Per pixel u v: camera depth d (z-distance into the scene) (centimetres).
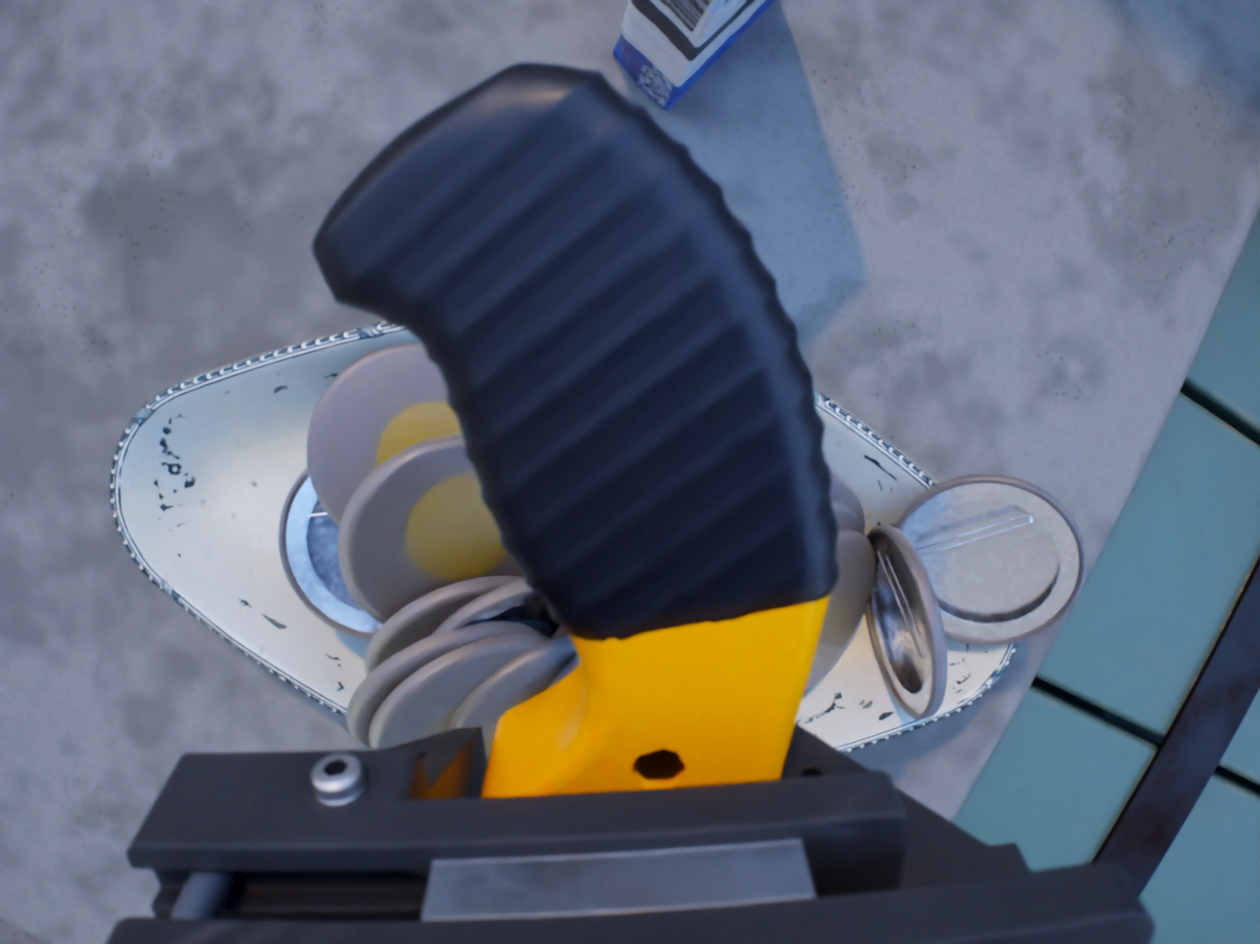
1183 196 28.2
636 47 23.5
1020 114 27.3
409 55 25.4
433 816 9.4
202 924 8.0
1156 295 28.6
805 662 11.7
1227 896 34.2
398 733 21.6
